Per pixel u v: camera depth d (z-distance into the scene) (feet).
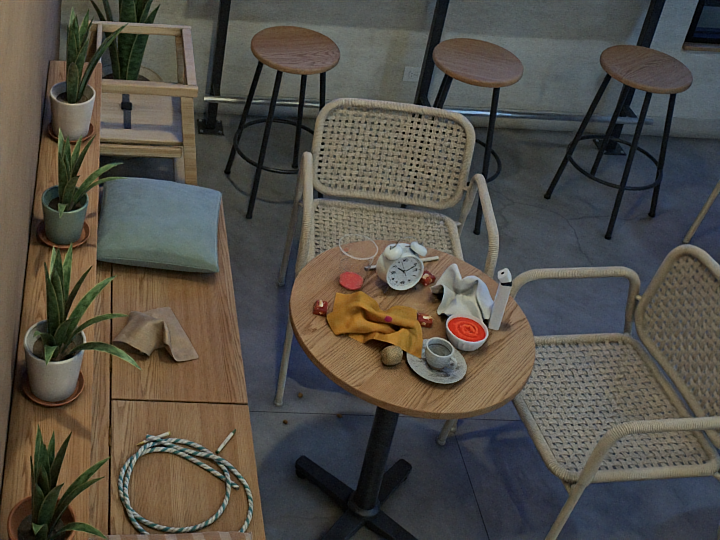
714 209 14.934
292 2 15.224
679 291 9.998
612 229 14.125
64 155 8.520
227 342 10.113
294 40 13.646
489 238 10.558
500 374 8.596
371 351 8.705
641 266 13.763
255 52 13.304
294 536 10.034
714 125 16.383
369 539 10.066
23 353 7.717
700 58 15.827
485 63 13.514
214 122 15.601
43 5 9.175
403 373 8.527
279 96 15.961
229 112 16.058
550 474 10.862
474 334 8.794
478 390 8.433
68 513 6.216
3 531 6.489
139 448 9.001
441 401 8.308
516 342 8.916
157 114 12.850
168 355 9.917
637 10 15.421
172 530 8.328
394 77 15.854
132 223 10.823
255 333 12.235
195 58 15.618
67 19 15.265
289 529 10.093
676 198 15.089
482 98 16.065
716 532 10.421
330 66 13.161
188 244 10.723
